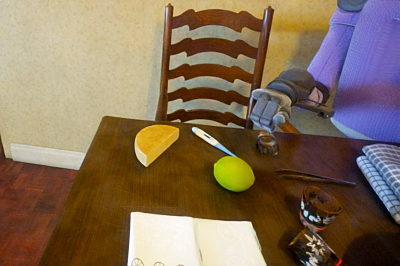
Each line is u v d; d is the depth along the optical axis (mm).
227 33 1011
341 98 667
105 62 1159
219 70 946
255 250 314
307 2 918
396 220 363
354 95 630
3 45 1219
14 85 1303
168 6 871
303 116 1094
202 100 1149
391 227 362
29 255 986
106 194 408
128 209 382
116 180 438
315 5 917
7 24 1169
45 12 1112
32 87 1288
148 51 1100
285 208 390
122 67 1153
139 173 455
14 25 1165
